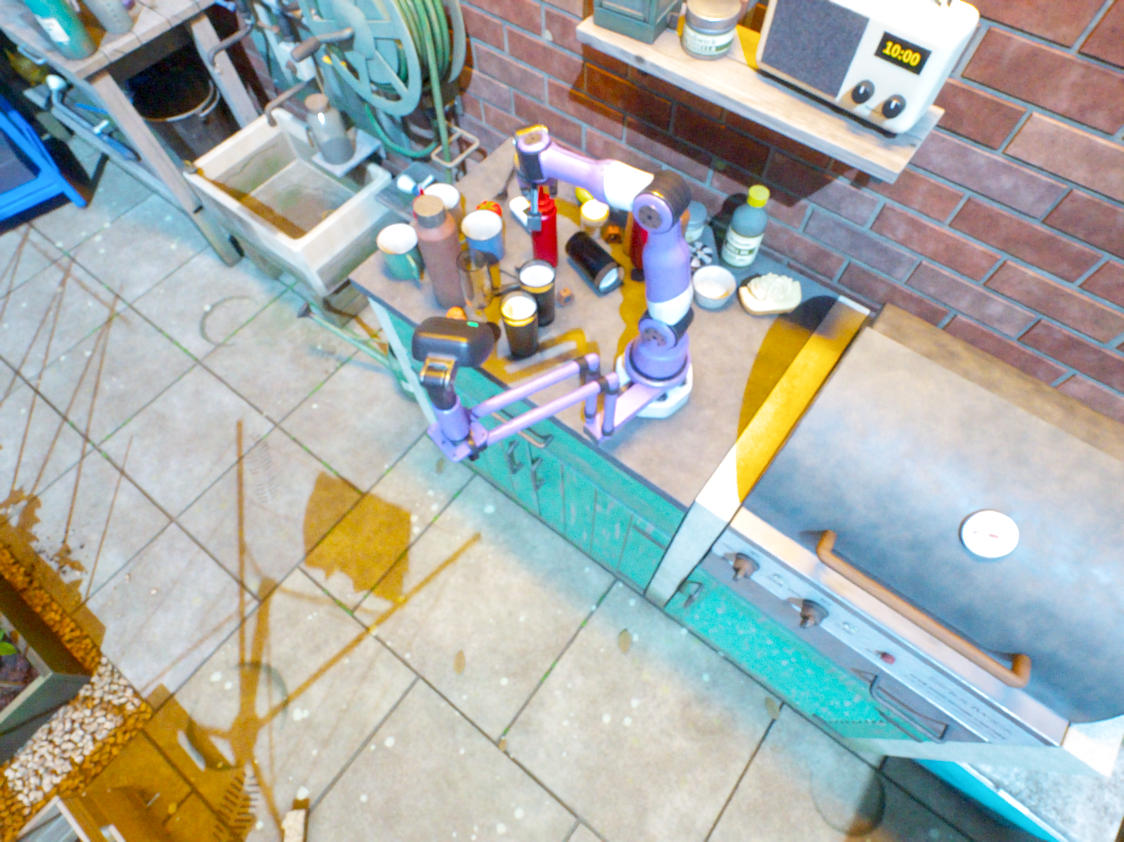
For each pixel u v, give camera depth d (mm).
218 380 2235
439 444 758
